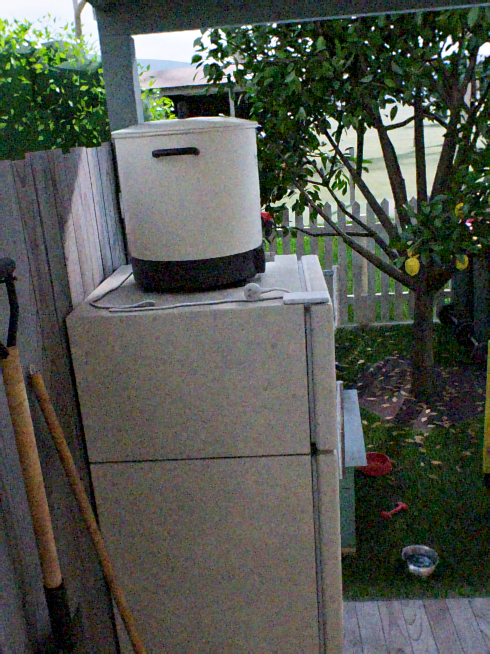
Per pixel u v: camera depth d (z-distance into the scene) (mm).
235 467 1519
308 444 1492
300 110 3645
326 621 1646
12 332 1050
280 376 1442
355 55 3939
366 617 2436
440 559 2720
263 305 1398
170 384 1460
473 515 2976
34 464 1087
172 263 1513
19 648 1134
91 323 1424
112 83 1880
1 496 1099
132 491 1552
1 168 1170
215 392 1461
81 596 1471
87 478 1555
